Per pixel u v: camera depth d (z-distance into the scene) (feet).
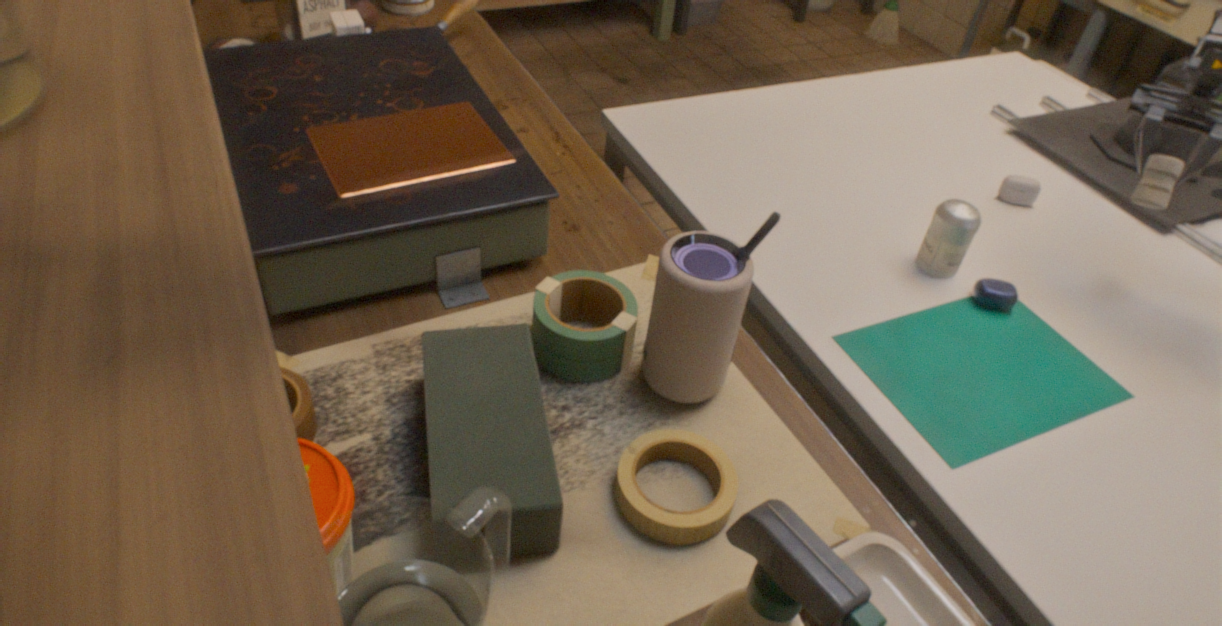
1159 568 2.944
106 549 0.489
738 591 1.658
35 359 0.595
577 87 10.658
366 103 3.258
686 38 12.182
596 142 9.636
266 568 0.489
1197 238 4.561
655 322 2.482
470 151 3.045
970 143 5.281
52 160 0.784
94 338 0.616
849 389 3.488
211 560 0.490
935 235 4.038
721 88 11.019
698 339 2.412
